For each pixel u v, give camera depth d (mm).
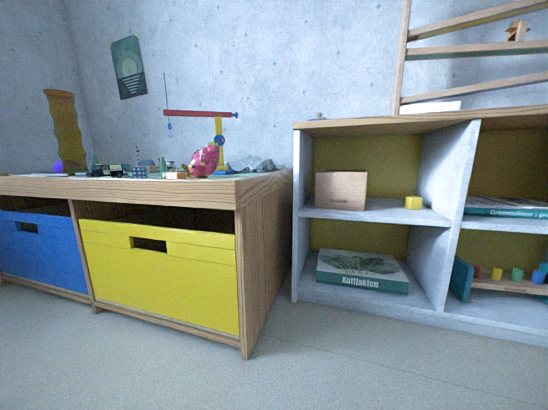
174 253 570
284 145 1028
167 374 532
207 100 1104
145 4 1100
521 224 541
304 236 883
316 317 714
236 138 1098
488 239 832
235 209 444
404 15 651
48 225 733
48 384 513
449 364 546
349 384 501
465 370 530
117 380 519
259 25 950
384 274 746
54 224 717
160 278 608
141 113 1254
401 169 875
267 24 939
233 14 975
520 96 735
